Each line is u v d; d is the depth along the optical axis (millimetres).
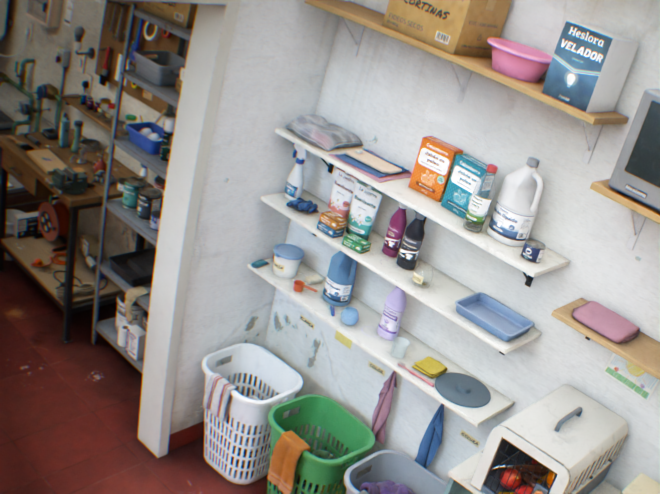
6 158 3912
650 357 2526
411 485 3267
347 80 3115
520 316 2874
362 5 2986
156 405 3387
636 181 2247
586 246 2721
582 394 2812
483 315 2862
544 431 2533
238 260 3328
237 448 3406
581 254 2739
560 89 2364
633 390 2750
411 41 2593
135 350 3833
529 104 2705
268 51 2852
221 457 3492
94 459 3341
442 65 2856
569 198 2712
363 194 3061
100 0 3945
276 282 3264
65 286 3831
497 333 2745
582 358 2837
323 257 3418
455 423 3234
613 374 2778
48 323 4059
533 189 2675
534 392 2985
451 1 2482
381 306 3300
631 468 2834
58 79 4358
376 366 3398
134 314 3955
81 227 4536
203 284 3220
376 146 3114
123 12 3819
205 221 3048
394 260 3038
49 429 3390
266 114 3021
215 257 3200
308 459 3068
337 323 3135
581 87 2327
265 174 3196
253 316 3603
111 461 3371
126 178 3652
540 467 2710
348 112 3151
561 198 2728
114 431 3543
